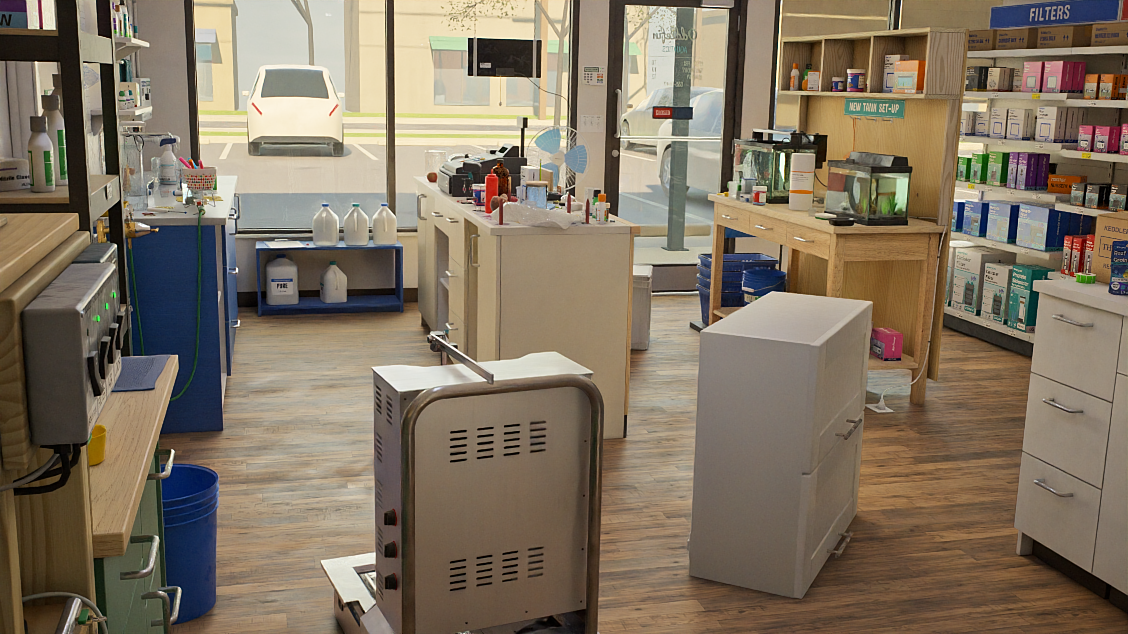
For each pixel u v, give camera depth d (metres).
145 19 6.804
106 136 2.710
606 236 4.555
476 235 4.774
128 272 4.508
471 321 5.249
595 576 2.650
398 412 2.437
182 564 3.019
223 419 4.883
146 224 4.489
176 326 4.596
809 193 5.664
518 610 2.648
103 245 1.276
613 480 4.236
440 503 2.510
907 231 5.124
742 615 3.174
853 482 3.845
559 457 2.615
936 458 4.574
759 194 5.857
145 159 6.960
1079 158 6.430
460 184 5.556
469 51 7.351
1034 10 6.683
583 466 2.647
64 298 0.971
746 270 6.467
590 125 7.625
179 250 4.540
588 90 7.579
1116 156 5.697
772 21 7.812
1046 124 6.237
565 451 2.619
